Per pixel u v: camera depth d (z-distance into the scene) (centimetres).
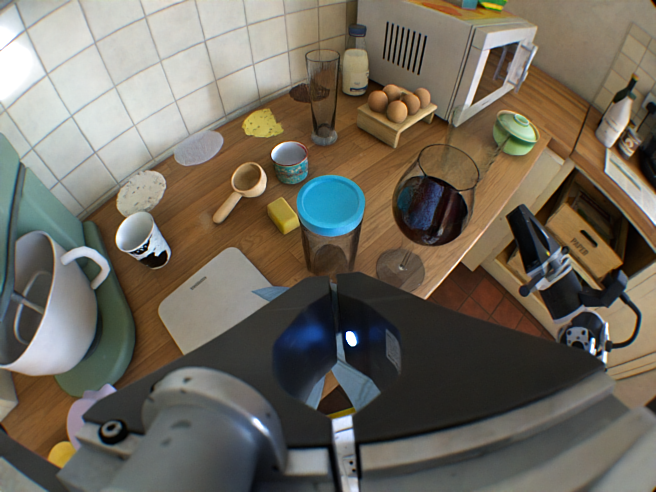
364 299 7.7
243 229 49.3
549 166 68.9
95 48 31.6
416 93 56.8
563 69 85.0
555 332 119.1
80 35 27.7
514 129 53.2
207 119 61.3
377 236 48.2
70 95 33.8
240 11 46.0
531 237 29.0
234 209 51.5
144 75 42.8
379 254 46.5
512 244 132.5
